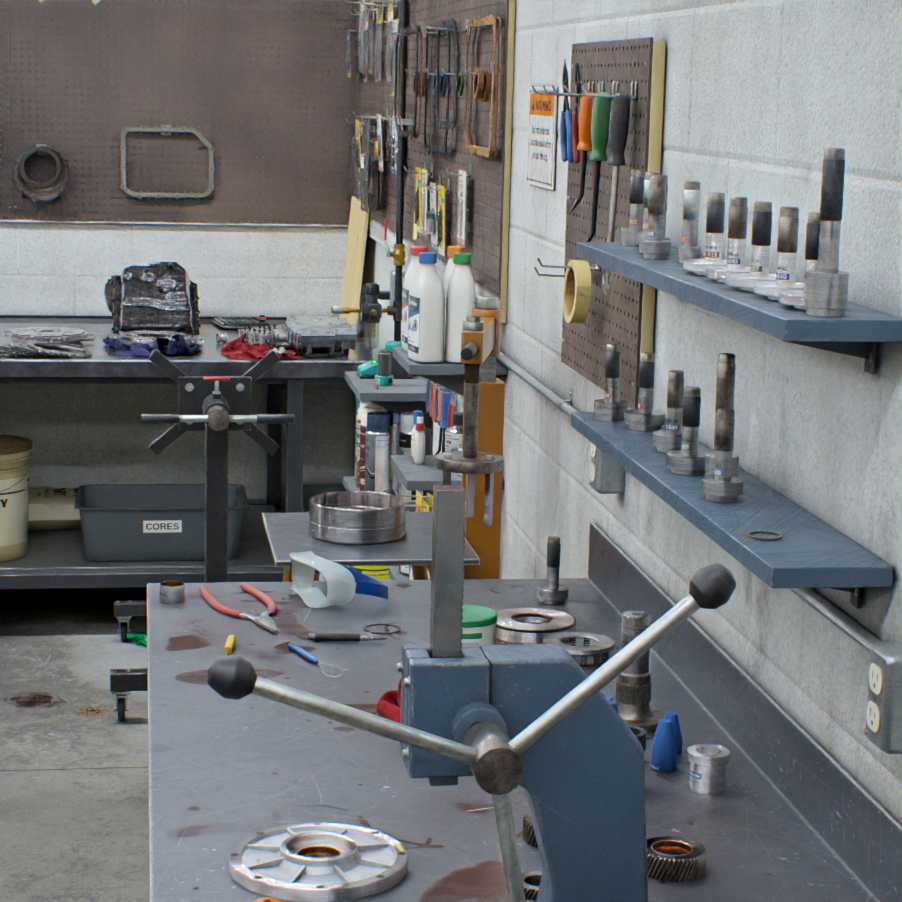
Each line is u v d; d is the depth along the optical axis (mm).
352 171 7258
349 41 6937
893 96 2098
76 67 7050
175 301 6746
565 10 3721
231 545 6476
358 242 6871
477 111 4579
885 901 2101
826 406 2306
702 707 2782
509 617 3145
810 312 2064
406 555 3728
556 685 1796
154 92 7105
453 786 2443
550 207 3865
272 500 7359
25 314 7196
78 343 6511
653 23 3082
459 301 4293
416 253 4460
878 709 2013
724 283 2393
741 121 2631
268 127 7185
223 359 6224
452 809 2365
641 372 2885
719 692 2705
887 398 2116
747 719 2580
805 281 2123
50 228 7155
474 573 3901
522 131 4156
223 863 2185
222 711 2712
